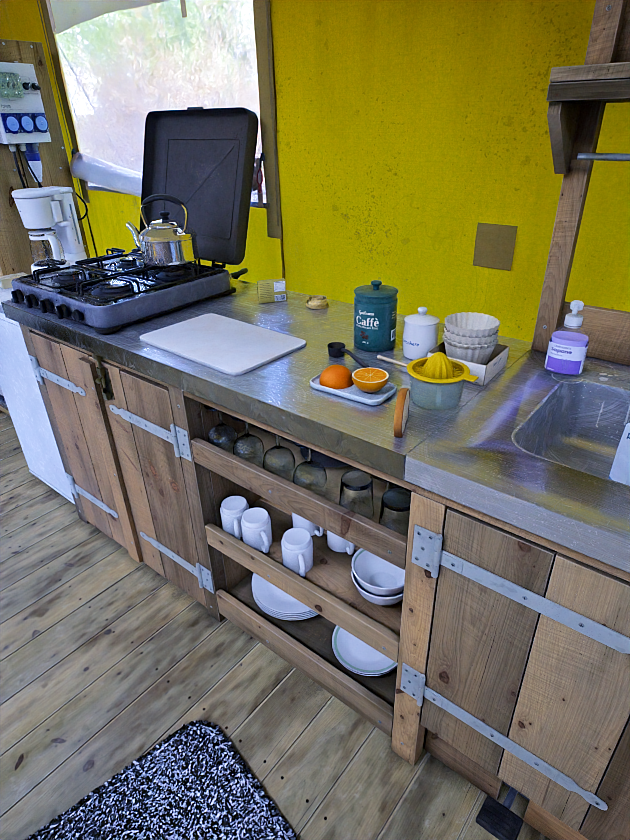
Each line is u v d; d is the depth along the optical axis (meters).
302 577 1.318
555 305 1.160
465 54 1.190
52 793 1.244
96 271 1.536
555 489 0.776
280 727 1.369
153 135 1.841
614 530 0.697
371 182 1.453
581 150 1.017
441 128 1.285
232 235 1.698
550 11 1.064
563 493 0.767
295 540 1.329
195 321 1.432
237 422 1.448
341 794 1.230
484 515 0.847
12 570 1.871
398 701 1.208
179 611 1.700
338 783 1.251
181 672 1.511
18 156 2.054
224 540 1.426
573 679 0.865
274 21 1.444
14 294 1.553
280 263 1.783
